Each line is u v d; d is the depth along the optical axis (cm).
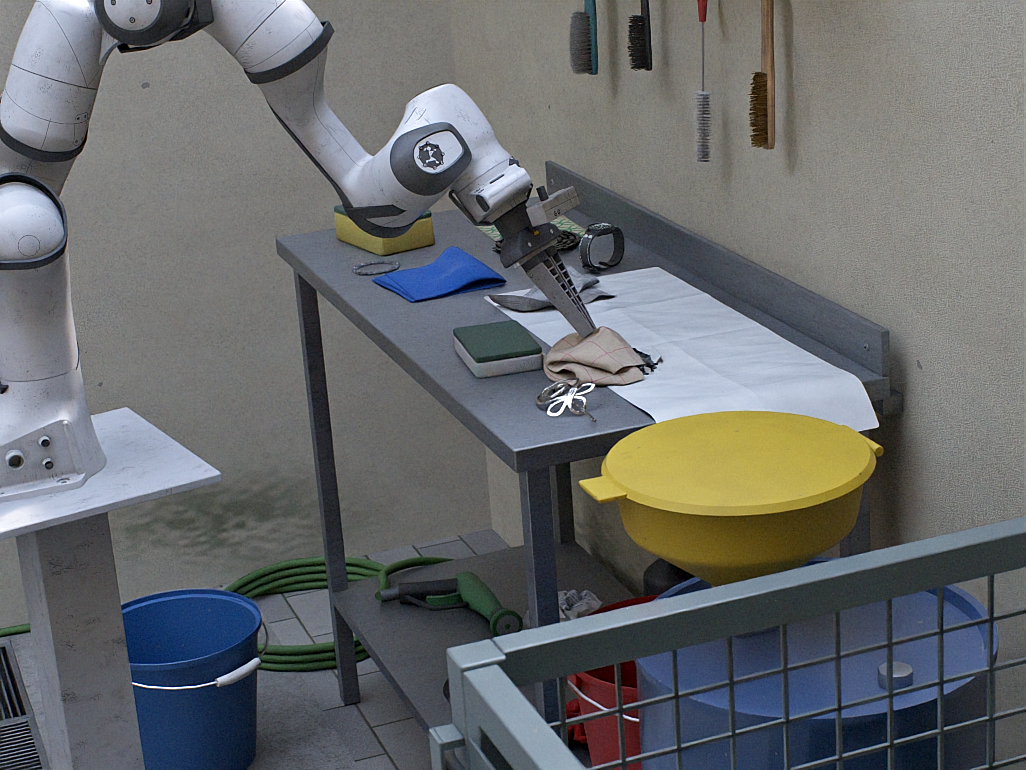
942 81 235.6
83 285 391.8
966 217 235.9
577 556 364.8
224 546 417.2
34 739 360.4
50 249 248.4
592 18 321.3
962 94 232.1
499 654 163.3
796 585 171.9
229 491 414.2
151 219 392.8
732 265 288.7
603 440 241.7
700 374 258.6
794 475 209.6
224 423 409.7
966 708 205.2
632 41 303.9
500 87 381.9
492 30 380.5
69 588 268.9
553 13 349.2
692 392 252.0
